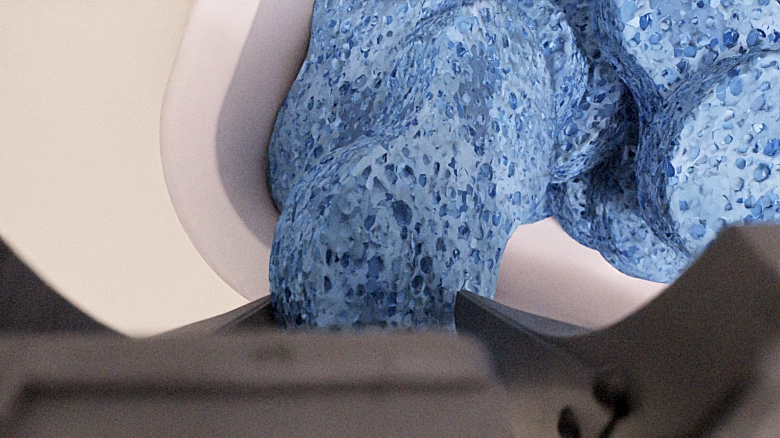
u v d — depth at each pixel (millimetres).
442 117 154
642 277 259
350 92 203
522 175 188
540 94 197
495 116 175
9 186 303
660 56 180
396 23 192
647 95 195
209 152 180
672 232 176
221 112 184
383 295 138
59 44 303
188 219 176
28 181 303
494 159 177
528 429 92
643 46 180
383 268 137
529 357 89
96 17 304
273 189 226
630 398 59
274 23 203
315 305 120
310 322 123
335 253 125
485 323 118
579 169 239
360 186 131
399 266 141
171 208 307
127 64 305
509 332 100
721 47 180
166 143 176
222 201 180
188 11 306
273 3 196
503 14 178
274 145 233
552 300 299
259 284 178
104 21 304
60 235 305
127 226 306
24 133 303
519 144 188
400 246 141
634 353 58
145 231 307
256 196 213
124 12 304
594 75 226
